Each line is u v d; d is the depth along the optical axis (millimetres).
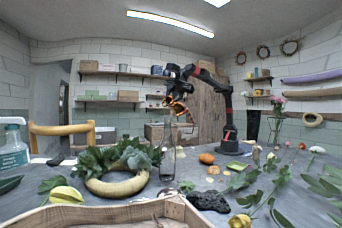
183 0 1198
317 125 1113
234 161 619
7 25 1263
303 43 1191
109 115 2213
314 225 208
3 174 346
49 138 2491
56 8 1012
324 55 1075
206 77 598
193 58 2859
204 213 299
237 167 572
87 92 1854
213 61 3116
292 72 1369
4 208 234
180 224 255
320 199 267
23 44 1361
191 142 2361
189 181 446
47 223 169
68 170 474
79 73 1805
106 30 1824
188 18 1607
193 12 1447
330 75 992
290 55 1315
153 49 2461
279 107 819
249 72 2238
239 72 2465
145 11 1443
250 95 2131
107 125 2209
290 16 1068
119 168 546
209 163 626
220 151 816
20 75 1314
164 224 255
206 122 2478
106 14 1367
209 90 2466
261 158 662
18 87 1292
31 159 453
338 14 1063
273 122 1828
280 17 1080
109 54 2127
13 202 243
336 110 1018
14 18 1186
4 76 1172
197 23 1718
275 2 935
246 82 2328
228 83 2689
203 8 1324
